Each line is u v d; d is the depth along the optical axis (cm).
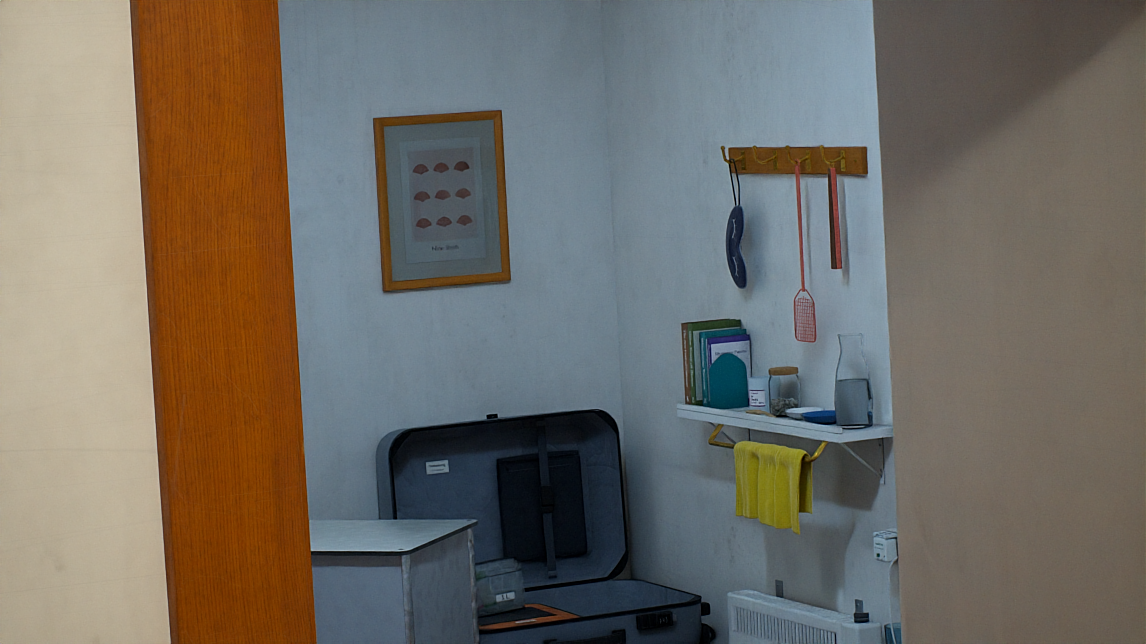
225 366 161.2
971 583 259.7
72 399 159.3
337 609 643.7
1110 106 235.9
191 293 160.2
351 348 742.8
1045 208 245.2
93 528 160.1
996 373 253.7
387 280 743.9
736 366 709.0
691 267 735.1
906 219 264.7
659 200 747.4
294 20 732.7
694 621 721.9
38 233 158.1
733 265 704.9
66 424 159.2
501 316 759.7
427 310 751.0
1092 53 237.5
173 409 160.1
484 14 754.1
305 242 736.5
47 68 158.0
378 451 741.5
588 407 771.1
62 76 158.3
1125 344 236.7
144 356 160.9
